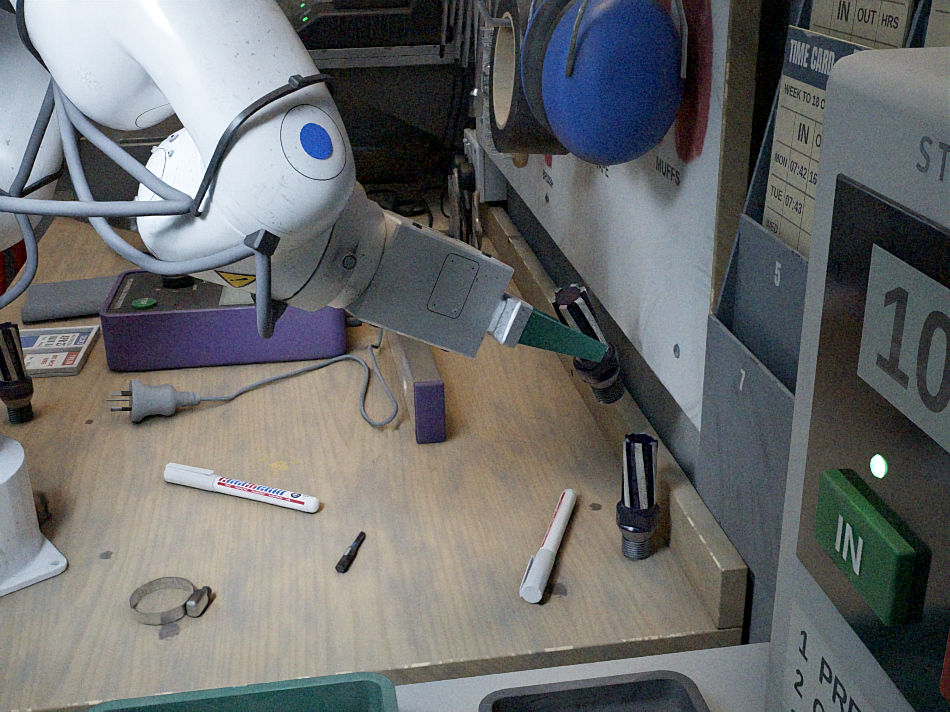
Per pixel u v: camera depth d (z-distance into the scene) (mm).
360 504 868
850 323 301
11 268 1960
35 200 530
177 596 760
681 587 759
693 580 753
